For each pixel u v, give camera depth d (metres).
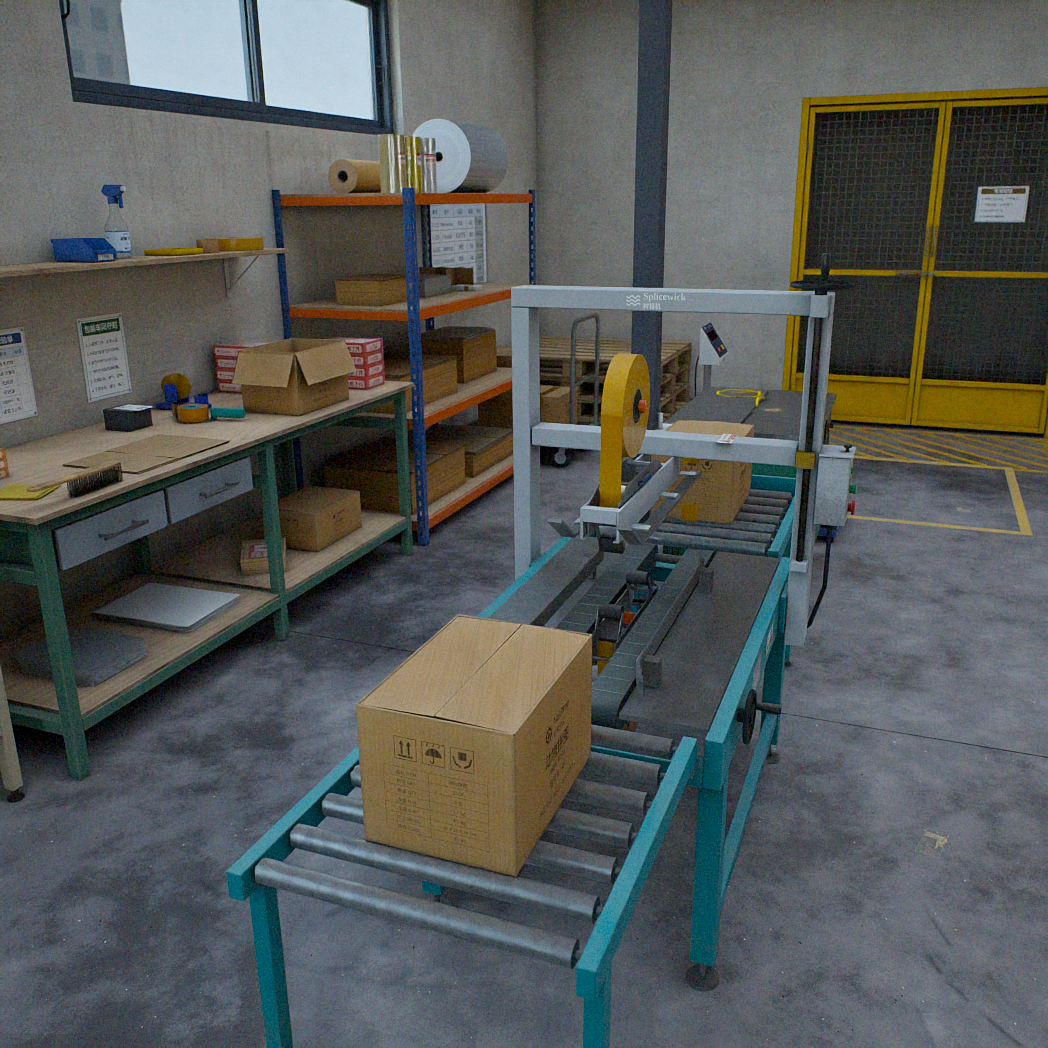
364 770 1.498
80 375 3.556
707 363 4.788
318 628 3.828
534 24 7.091
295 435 3.641
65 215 3.422
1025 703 3.209
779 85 6.663
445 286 5.167
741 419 3.881
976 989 2.054
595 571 2.632
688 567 2.668
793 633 2.555
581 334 7.671
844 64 6.487
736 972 2.106
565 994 2.052
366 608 4.012
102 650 3.086
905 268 8.622
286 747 2.994
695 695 2.001
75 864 2.472
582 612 2.384
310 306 4.585
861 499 5.392
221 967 2.134
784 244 6.944
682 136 6.981
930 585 4.190
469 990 2.065
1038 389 6.639
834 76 6.528
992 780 2.788
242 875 1.478
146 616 3.405
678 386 7.137
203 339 4.149
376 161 4.828
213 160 4.093
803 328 9.075
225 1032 1.967
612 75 7.032
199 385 4.156
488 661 1.594
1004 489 5.549
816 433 2.387
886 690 3.303
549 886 1.434
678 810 2.666
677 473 2.598
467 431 5.885
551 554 2.821
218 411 3.651
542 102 7.264
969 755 2.914
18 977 2.112
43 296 3.371
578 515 5.167
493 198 5.050
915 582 4.225
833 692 3.293
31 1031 1.974
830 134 8.529
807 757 2.912
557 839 2.550
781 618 2.534
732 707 1.963
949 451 6.387
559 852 1.511
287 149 4.551
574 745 1.665
